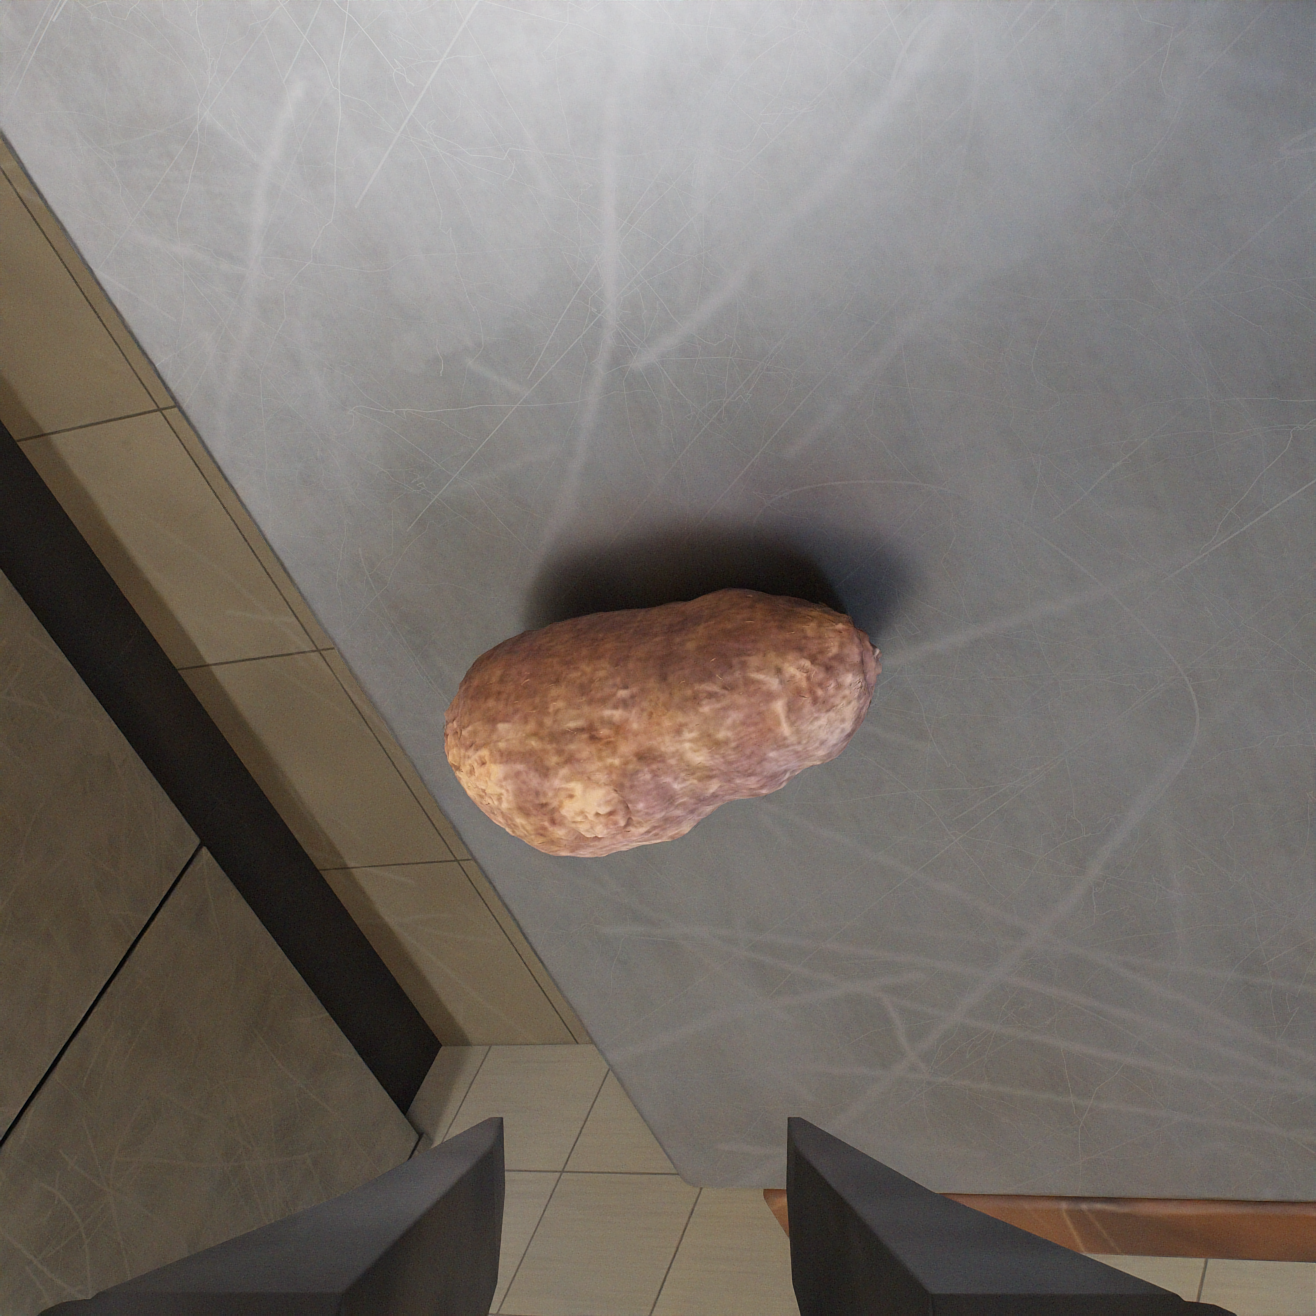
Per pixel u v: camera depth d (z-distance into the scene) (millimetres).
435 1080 2203
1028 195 332
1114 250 333
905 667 405
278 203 384
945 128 330
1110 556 372
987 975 454
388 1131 2081
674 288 366
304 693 1946
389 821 2025
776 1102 509
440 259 379
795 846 448
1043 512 370
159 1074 1849
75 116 386
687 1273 1871
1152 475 358
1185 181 322
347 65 359
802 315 361
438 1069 2214
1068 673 392
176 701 1980
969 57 321
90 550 1914
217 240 394
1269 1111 451
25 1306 1709
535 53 346
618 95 345
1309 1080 441
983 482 371
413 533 426
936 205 339
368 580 439
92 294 1713
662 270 365
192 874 1904
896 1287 211
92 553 1915
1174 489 358
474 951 2114
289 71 364
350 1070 2046
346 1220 224
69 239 407
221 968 1922
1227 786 397
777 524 393
